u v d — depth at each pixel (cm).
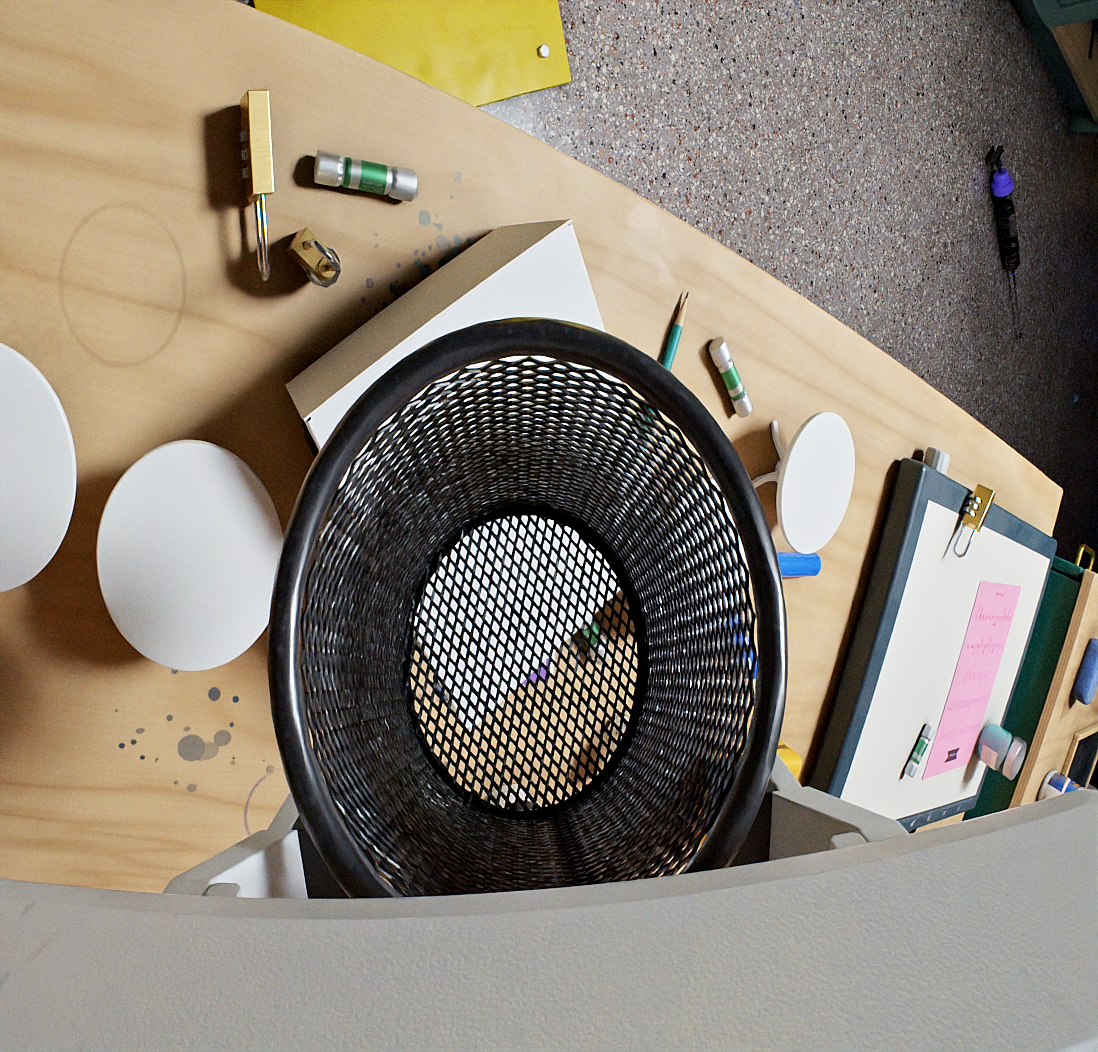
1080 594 87.9
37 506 24.1
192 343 29.9
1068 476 268.7
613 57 113.5
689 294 43.8
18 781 29.8
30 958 6.5
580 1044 5.9
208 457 27.4
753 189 136.5
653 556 17.4
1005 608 76.0
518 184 36.1
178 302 29.1
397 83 31.5
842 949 6.7
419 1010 6.4
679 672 16.5
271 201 30.1
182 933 7.2
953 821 94.3
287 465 33.8
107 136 25.6
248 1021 6.1
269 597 30.3
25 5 22.5
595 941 7.2
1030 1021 5.2
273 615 10.6
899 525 59.5
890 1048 5.4
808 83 136.9
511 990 6.6
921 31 151.6
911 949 6.5
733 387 46.3
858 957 6.5
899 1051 5.3
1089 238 230.9
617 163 119.4
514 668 33.3
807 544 49.1
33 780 30.2
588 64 111.6
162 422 30.1
